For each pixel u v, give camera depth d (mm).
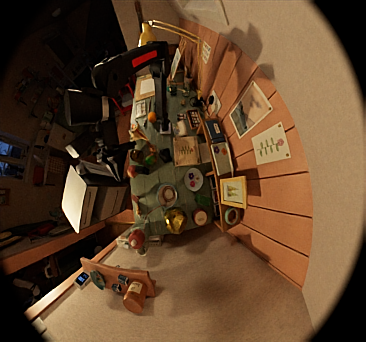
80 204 388
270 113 157
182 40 413
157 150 564
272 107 144
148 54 140
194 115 606
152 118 542
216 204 496
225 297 137
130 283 187
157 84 277
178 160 518
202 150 565
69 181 409
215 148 407
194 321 93
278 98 115
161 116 426
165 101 367
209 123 424
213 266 286
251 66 154
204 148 568
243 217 351
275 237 155
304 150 77
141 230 398
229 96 325
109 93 110
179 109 633
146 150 563
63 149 799
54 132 577
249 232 296
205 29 247
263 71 124
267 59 83
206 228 661
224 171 390
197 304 143
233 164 418
